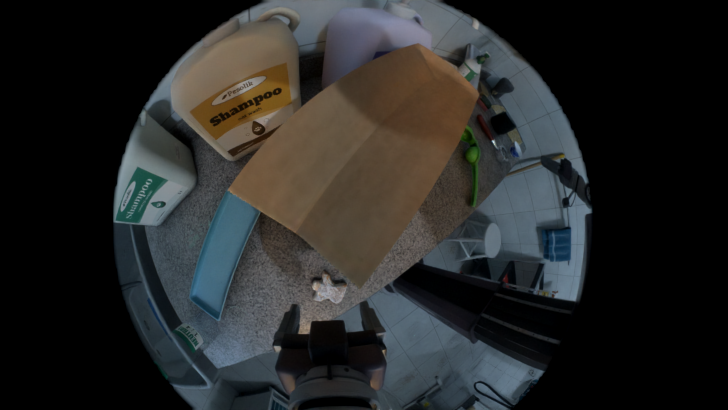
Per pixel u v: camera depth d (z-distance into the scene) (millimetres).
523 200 777
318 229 111
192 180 224
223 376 876
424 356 1346
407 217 103
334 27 134
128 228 175
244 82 122
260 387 965
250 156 276
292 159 84
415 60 119
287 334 135
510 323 281
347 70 204
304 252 294
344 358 104
